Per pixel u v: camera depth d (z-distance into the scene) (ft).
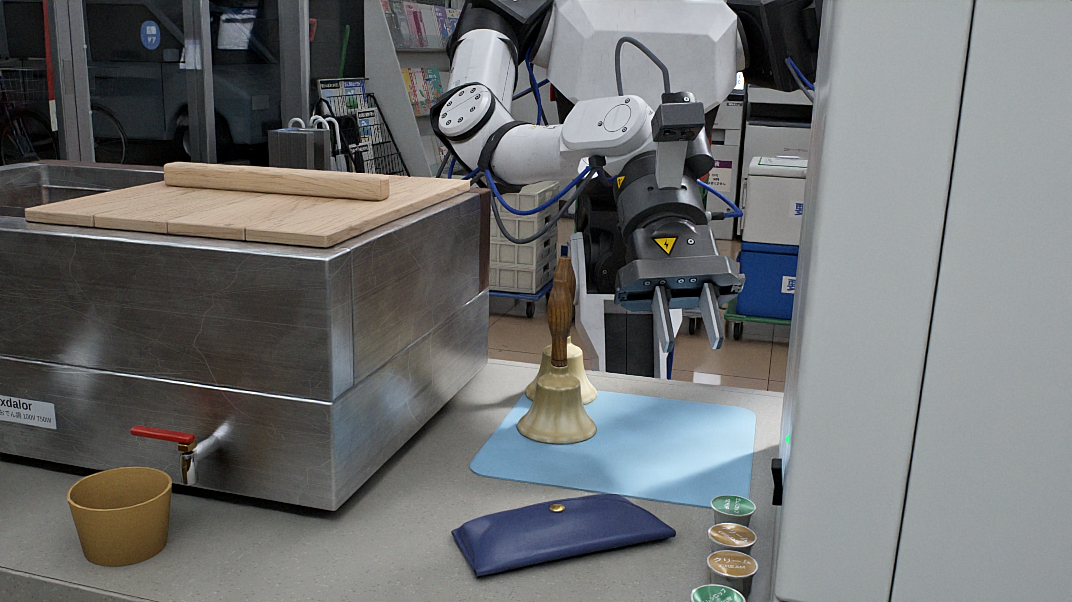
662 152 3.010
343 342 2.450
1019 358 1.588
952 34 1.497
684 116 2.861
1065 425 1.593
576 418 3.120
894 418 1.669
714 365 12.163
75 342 2.599
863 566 1.750
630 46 4.304
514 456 2.979
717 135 20.183
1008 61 1.485
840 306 1.648
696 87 4.395
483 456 2.972
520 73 23.047
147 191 3.005
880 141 1.566
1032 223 1.532
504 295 13.852
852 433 1.696
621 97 3.297
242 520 2.535
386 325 2.711
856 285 1.632
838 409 1.693
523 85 23.099
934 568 1.715
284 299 2.384
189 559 2.333
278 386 2.451
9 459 2.845
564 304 3.053
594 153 3.333
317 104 16.195
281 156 13.718
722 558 2.263
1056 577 1.659
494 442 3.080
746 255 12.881
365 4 17.637
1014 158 1.516
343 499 2.539
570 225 21.556
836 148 1.587
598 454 3.012
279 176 2.995
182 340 2.499
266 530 2.487
